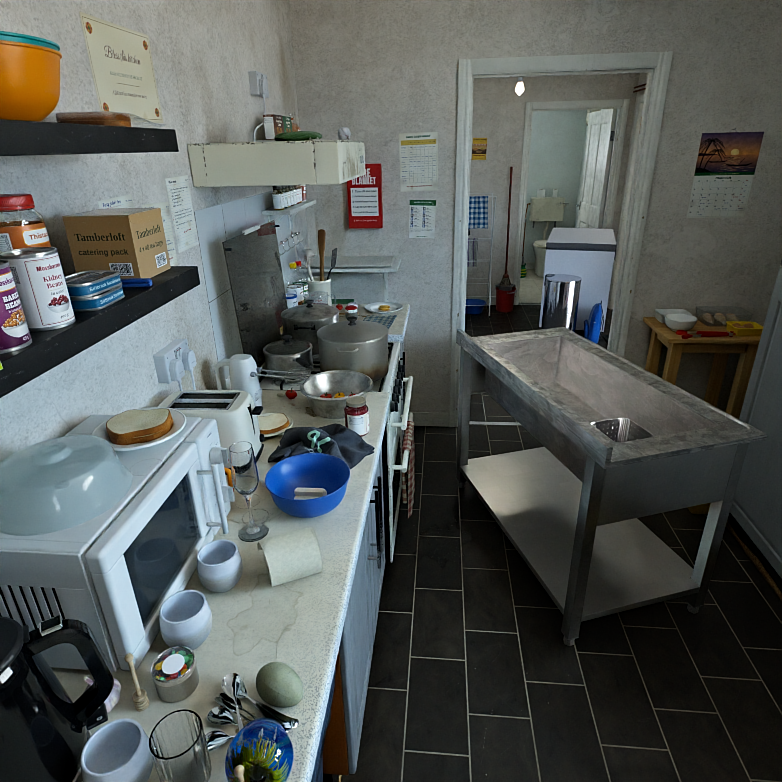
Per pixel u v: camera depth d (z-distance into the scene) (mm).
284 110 2674
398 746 1681
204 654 933
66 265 1142
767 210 2894
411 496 2355
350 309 2704
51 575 813
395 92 2836
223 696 853
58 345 780
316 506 1214
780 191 2852
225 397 1486
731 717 1741
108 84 1272
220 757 774
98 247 1057
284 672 833
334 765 1452
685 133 2786
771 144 2770
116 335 1322
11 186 993
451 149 2920
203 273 1798
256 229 2084
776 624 2070
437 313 3292
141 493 928
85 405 1211
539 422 2200
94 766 737
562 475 2762
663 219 2960
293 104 2830
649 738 1686
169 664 861
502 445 3344
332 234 3161
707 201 2902
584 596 1903
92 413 1236
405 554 2470
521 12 2646
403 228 3110
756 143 2773
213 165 1680
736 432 1765
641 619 2106
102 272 949
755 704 1780
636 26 2625
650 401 2139
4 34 700
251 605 1031
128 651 867
